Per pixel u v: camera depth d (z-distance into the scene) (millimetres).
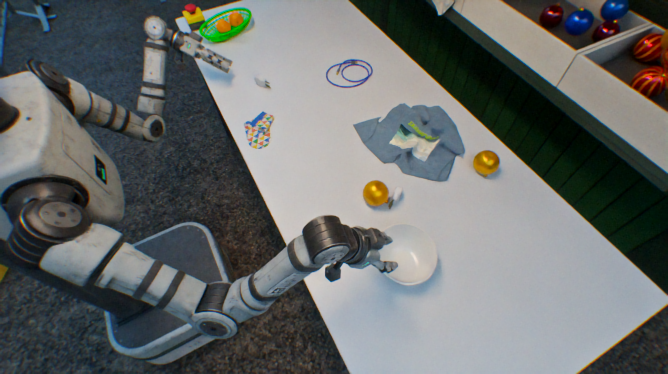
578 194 1267
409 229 832
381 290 800
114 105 989
